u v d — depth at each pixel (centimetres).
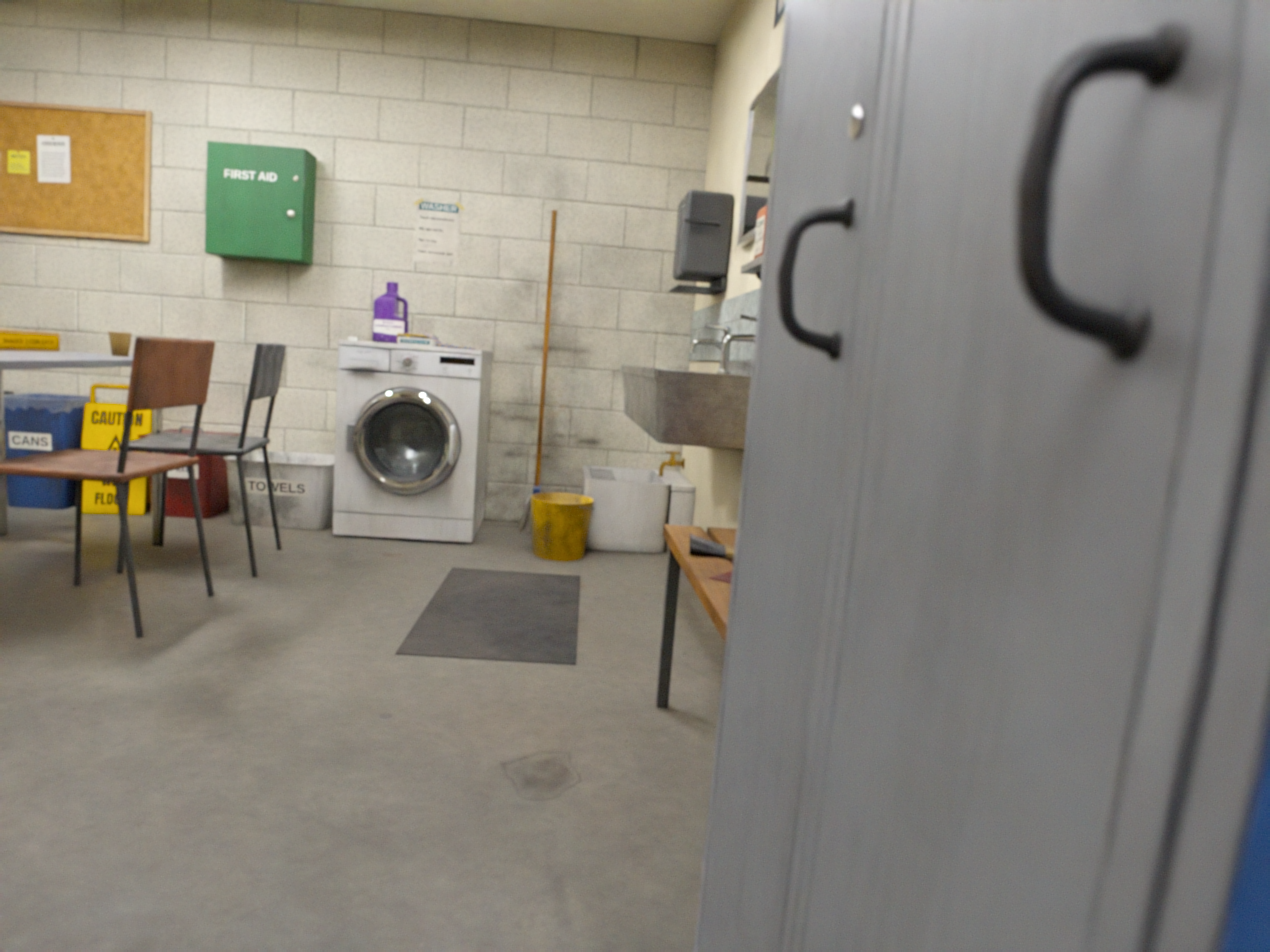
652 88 389.2
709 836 86.3
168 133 374.1
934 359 41.3
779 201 74.3
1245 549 21.7
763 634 70.5
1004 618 33.4
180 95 372.2
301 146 380.1
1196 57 24.3
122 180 373.7
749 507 78.5
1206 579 23.0
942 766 37.7
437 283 394.4
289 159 363.3
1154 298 25.8
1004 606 33.5
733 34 346.4
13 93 365.6
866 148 52.7
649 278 402.3
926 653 40.1
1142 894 24.5
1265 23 21.7
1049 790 29.5
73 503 368.0
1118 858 25.6
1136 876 24.8
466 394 347.1
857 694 48.6
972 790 34.9
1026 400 32.8
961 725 36.2
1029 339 32.9
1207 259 23.8
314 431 400.0
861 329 51.8
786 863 59.7
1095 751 27.2
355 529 351.8
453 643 234.7
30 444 353.6
